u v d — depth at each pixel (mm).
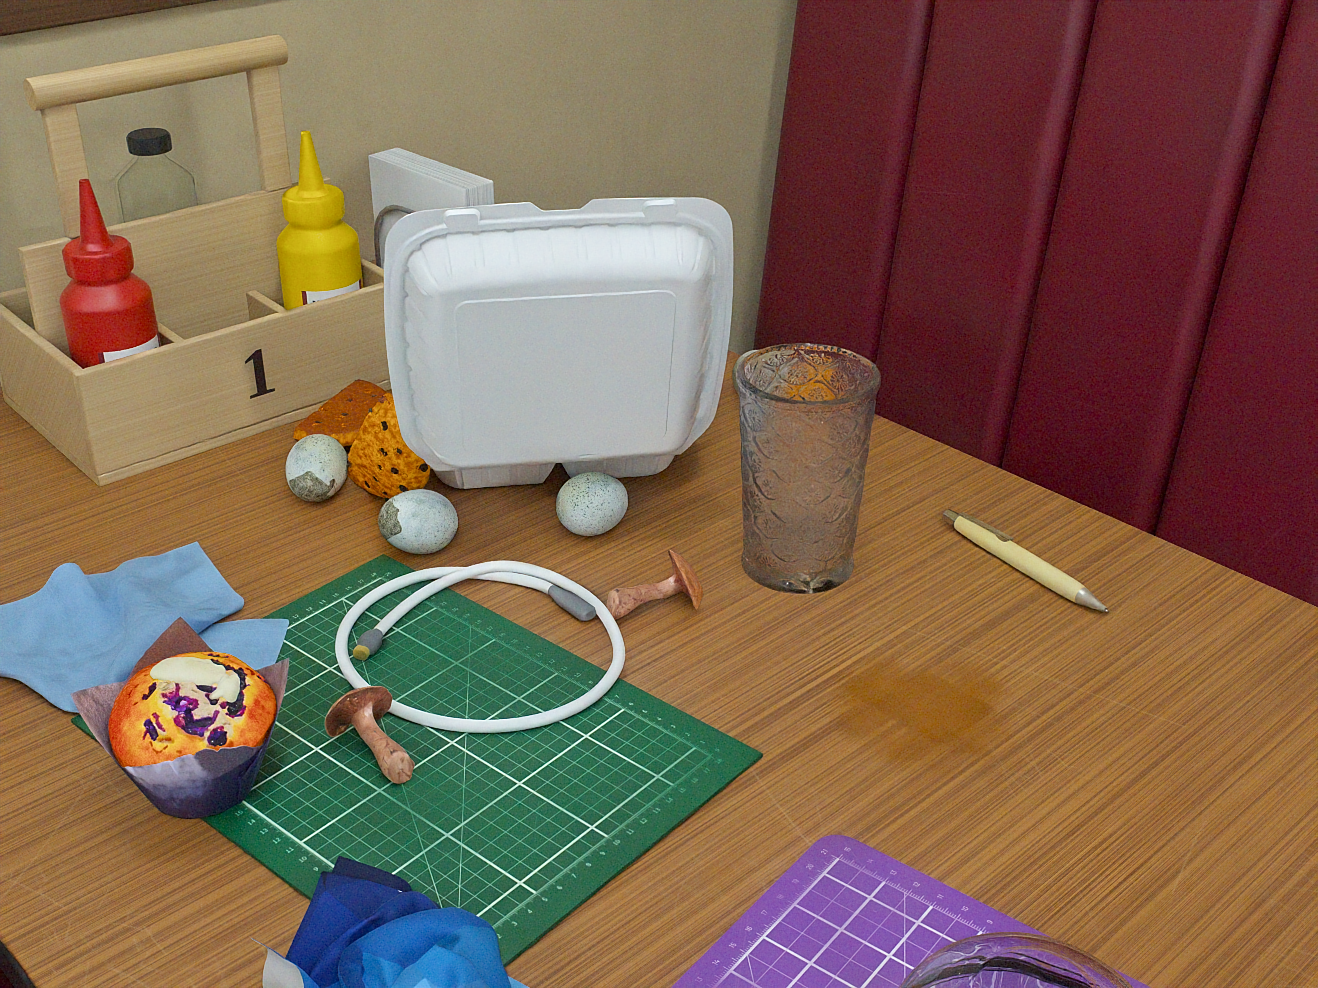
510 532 1005
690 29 1593
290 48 1288
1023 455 1561
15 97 1148
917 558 980
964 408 1601
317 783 785
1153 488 1468
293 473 1016
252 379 1101
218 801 756
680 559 916
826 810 775
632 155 1603
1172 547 992
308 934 672
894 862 738
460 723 818
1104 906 718
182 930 703
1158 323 1418
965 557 981
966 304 1569
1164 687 864
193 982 676
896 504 1038
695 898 722
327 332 1127
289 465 1021
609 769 796
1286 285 1322
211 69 1072
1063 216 1465
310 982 620
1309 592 1372
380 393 1137
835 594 944
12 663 855
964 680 867
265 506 1032
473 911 709
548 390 926
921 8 1532
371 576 952
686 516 1023
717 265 911
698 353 930
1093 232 1445
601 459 982
